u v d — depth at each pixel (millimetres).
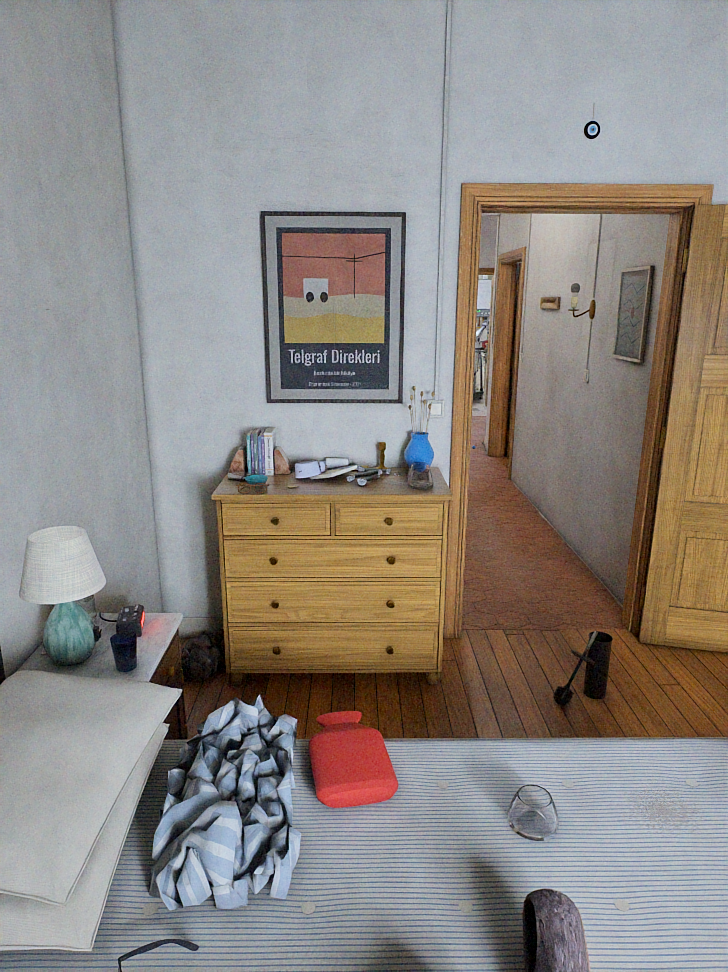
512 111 2773
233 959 1160
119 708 1456
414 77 2735
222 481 2906
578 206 2877
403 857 1373
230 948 1179
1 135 1823
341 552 2796
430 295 2968
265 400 3084
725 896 1284
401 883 1311
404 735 2639
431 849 1394
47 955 1163
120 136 2751
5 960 1154
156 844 1305
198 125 2771
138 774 1482
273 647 2912
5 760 1254
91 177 2447
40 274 2050
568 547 4679
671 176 2849
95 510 2486
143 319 2979
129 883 1310
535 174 2840
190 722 2715
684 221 2919
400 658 2935
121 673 1884
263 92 2742
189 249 2902
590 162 2830
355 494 2718
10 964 1147
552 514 5123
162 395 3071
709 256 2837
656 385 3163
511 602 3815
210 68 2715
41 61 2056
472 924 1229
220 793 1428
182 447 3139
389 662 2939
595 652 2833
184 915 1243
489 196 2848
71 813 1182
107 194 2606
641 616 3348
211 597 3348
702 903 1270
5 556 1844
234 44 2694
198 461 3158
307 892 1295
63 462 2212
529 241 5783
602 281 4092
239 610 2862
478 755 1685
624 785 1583
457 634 3411
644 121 2791
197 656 3073
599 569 4141
